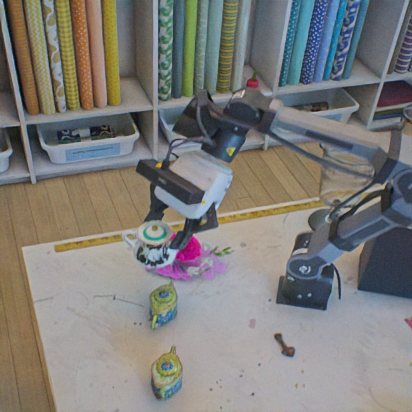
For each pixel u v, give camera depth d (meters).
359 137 0.946
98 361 1.106
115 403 1.044
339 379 1.101
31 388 2.034
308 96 3.305
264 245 1.355
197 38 2.620
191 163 1.031
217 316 1.197
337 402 1.065
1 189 2.804
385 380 1.104
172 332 1.163
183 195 0.963
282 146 3.171
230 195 2.848
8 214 2.678
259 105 0.954
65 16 2.366
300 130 0.957
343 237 1.081
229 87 2.848
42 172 2.814
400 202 0.979
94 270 1.274
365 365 1.126
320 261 1.115
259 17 2.848
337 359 1.134
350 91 3.307
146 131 2.968
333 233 1.090
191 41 2.608
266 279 1.278
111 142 2.819
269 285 1.265
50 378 1.075
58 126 2.970
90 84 2.603
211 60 2.698
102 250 1.320
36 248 1.315
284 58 2.810
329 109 3.337
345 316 1.212
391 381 1.103
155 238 1.053
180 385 1.065
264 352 1.138
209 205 1.022
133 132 2.905
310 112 3.071
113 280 1.256
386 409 1.059
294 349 1.140
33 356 2.130
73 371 1.088
